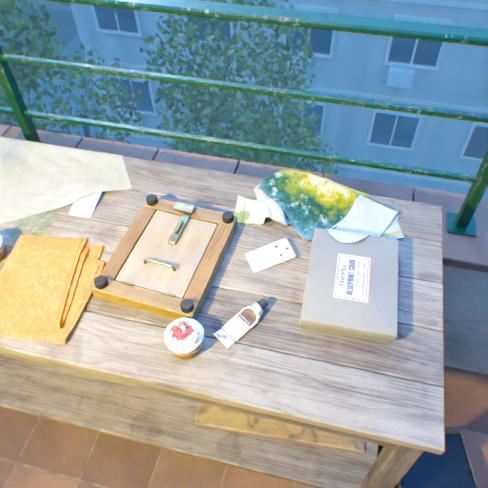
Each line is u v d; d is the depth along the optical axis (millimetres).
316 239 947
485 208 1306
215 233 971
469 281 1274
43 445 1463
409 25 926
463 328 1434
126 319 887
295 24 952
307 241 986
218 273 945
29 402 1220
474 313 1369
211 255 935
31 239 990
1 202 1073
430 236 998
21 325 859
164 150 1475
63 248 972
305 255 971
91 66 1167
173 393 870
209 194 1083
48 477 1406
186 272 913
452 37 902
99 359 833
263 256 964
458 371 1597
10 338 861
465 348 1509
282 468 1115
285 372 814
